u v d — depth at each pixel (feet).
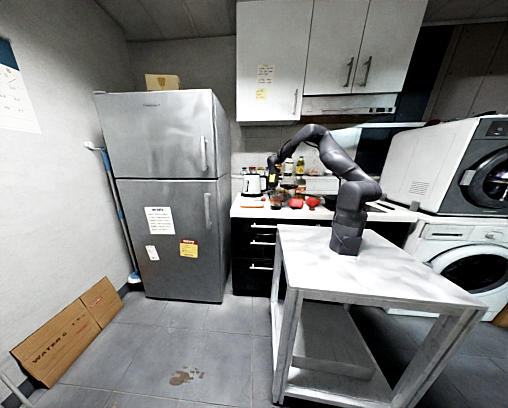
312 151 4.666
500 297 3.139
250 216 3.094
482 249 2.724
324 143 2.374
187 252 3.324
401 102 4.100
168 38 4.029
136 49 4.218
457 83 3.875
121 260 3.938
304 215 2.988
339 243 1.971
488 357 2.804
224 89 4.350
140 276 4.020
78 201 2.920
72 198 2.821
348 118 3.806
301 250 2.084
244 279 3.731
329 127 4.385
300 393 2.101
